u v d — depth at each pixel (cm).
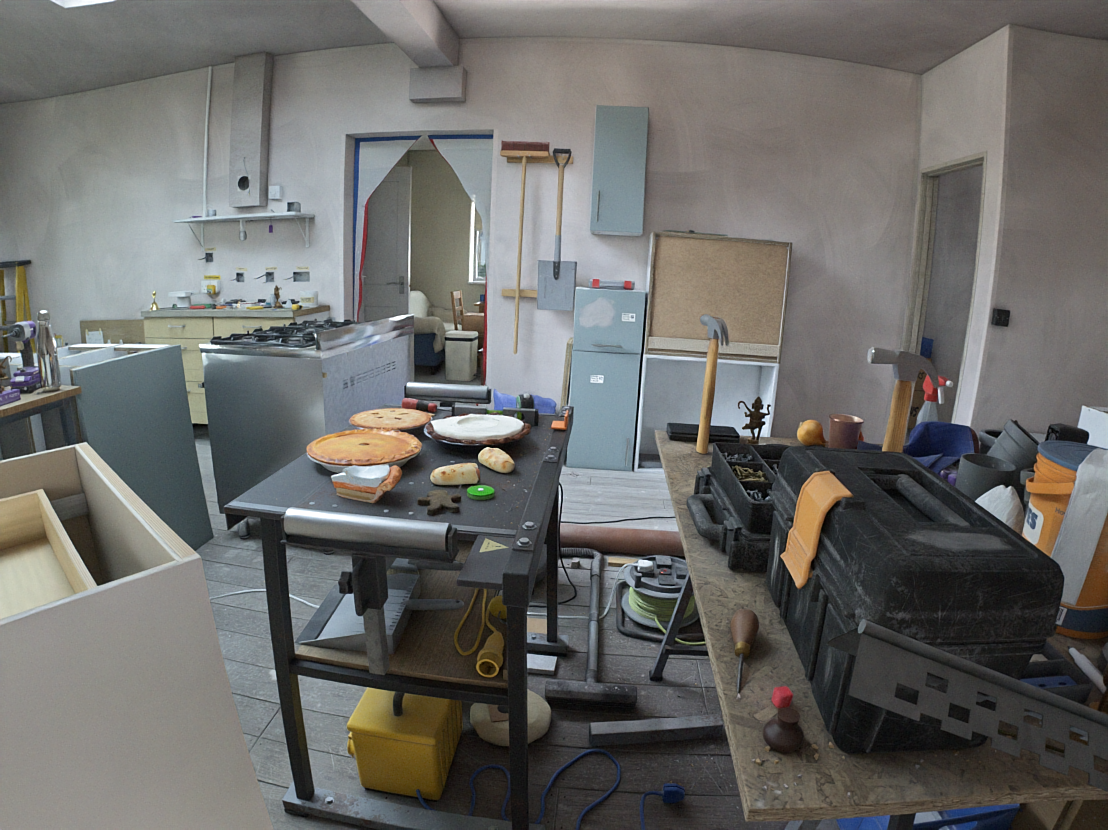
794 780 46.8
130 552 72.5
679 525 102.3
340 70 340.3
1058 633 66.0
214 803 61.8
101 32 259.5
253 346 215.0
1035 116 233.2
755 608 75.5
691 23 293.2
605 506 303.0
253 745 131.8
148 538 63.4
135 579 52.2
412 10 247.4
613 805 124.9
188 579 57.4
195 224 372.3
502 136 345.9
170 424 212.6
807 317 359.9
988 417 274.0
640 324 334.4
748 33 297.9
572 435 353.5
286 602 105.2
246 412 222.3
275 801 115.8
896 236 342.0
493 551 85.7
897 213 338.3
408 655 111.6
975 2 211.1
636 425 364.6
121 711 51.4
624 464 355.7
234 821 64.4
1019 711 17.9
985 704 45.5
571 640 190.0
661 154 342.1
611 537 248.4
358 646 111.1
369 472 101.1
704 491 107.0
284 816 112.1
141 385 195.3
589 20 299.7
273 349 213.6
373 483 99.0
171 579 55.7
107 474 78.3
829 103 325.0
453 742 134.5
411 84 330.6
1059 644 63.5
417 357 621.2
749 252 320.0
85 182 368.6
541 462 125.7
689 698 163.3
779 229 347.8
